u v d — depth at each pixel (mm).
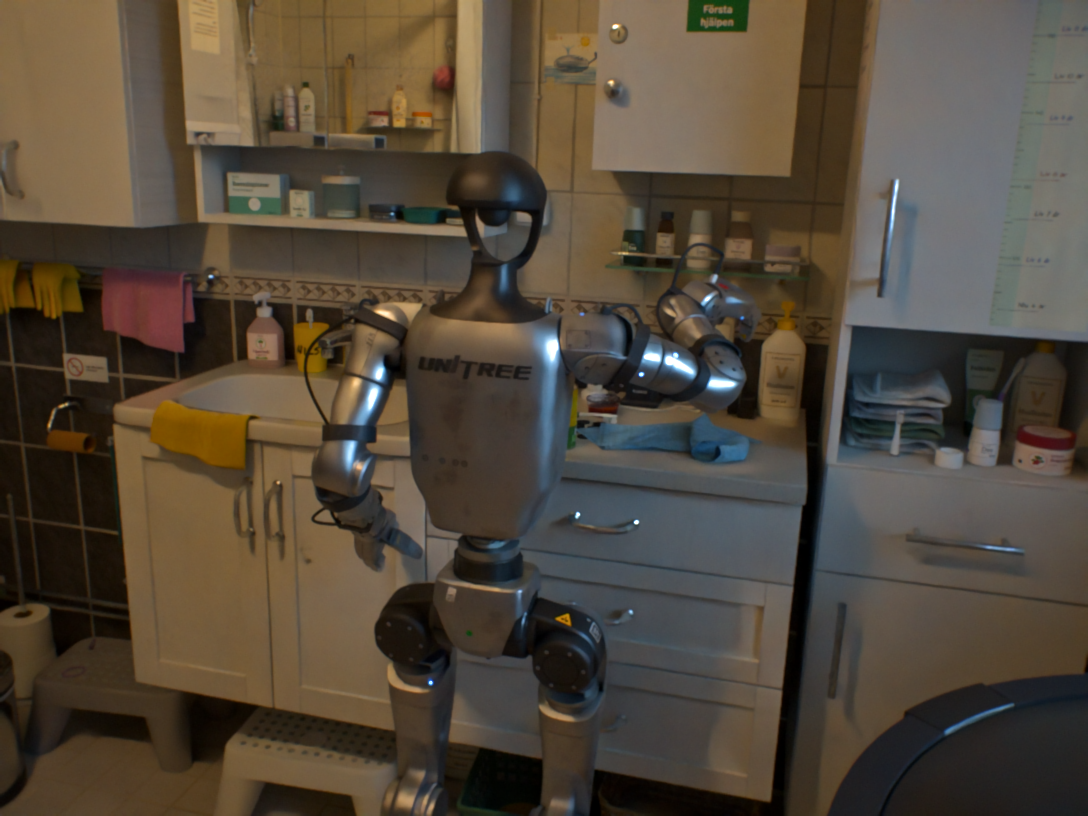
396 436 1561
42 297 2223
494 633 1254
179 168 1940
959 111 1328
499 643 1262
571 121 1813
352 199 1951
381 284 1995
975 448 1512
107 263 2155
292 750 1859
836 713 1592
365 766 1820
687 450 1534
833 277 1759
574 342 1150
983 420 1498
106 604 2351
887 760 461
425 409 1192
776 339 1723
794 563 1445
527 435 1165
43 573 2427
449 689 1412
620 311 1878
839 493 1501
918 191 1367
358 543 1438
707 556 1478
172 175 1921
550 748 1340
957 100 1326
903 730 486
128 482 1731
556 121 1820
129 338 2188
